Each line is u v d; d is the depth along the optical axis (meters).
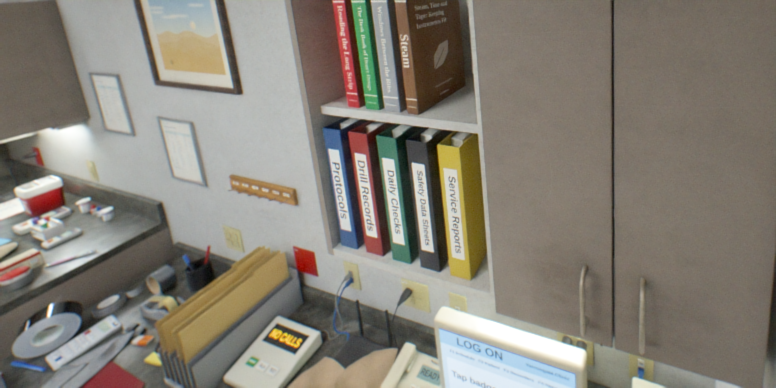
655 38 0.421
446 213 0.621
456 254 0.631
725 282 0.450
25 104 1.418
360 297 1.217
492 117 0.515
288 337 1.118
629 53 0.434
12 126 1.390
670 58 0.420
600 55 0.446
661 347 0.497
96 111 1.557
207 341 1.036
